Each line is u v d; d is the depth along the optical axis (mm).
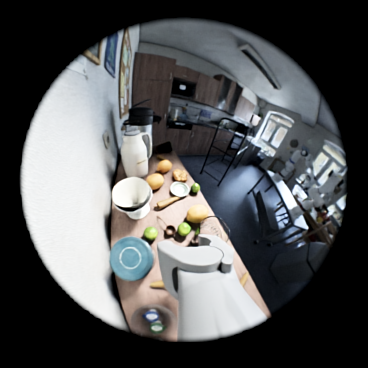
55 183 90
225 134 2443
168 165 537
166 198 439
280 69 559
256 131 3191
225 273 61
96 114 242
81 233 136
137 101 1211
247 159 2819
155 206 375
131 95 1108
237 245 1057
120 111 572
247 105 2144
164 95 1301
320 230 521
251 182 2324
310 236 679
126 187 320
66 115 99
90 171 233
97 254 163
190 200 457
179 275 69
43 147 59
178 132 1948
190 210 353
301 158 1805
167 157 710
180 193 467
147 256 167
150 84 1082
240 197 1795
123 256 152
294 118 1673
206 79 1407
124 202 296
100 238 210
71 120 120
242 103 2059
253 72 1071
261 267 795
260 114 2787
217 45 667
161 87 1180
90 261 124
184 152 2403
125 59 362
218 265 70
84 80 112
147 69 880
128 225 307
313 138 1298
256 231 1243
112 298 111
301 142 1700
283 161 2435
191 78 1333
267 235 982
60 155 103
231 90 1707
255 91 1973
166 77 1074
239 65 1046
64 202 108
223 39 497
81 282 67
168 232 322
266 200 1402
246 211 1542
